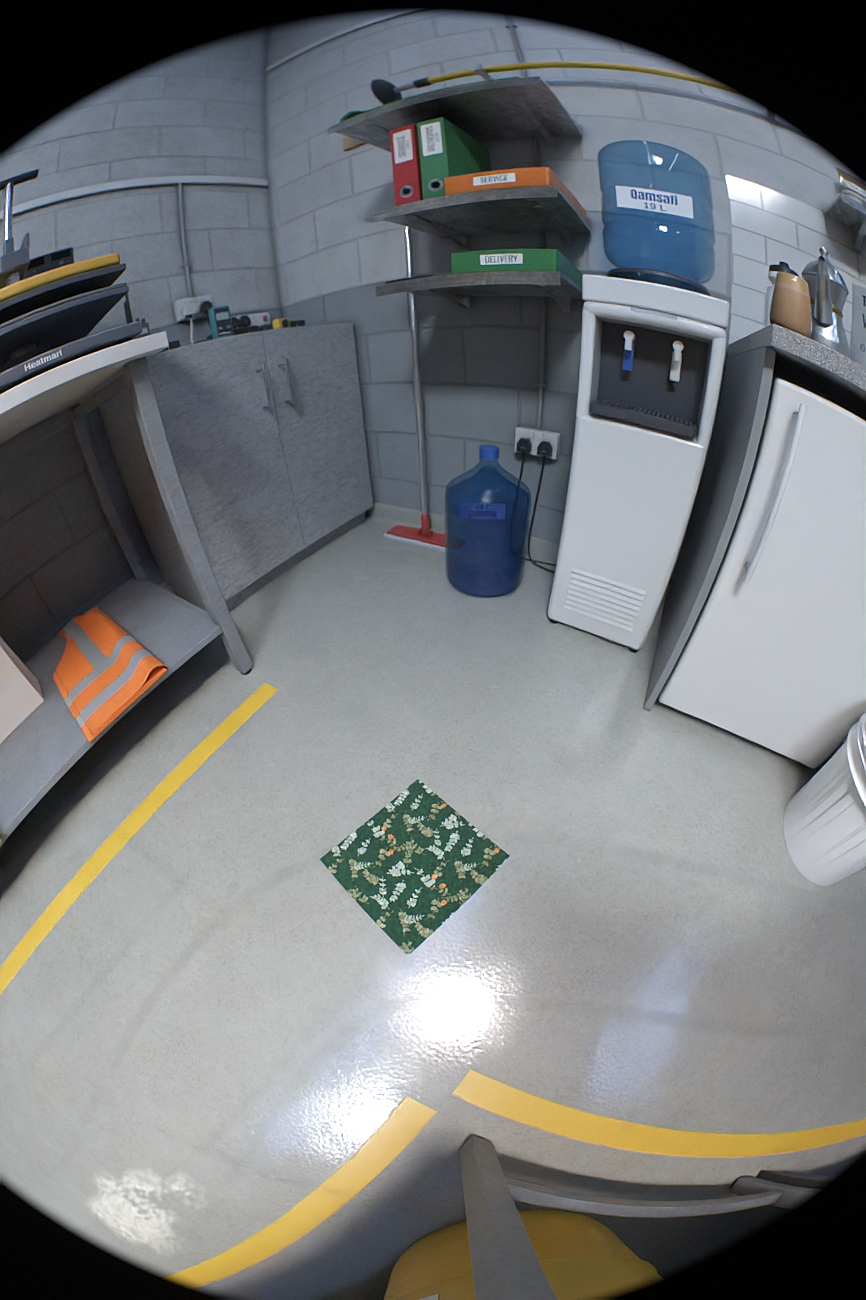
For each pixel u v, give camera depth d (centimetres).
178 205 55.0
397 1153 30.2
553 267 51.5
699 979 45.8
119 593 113.9
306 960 56.9
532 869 67.4
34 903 56.3
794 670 59.6
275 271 106.1
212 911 62.6
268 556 132.4
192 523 76.4
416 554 150.7
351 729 93.7
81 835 71.7
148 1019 44.3
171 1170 19.0
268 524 126.6
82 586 107.9
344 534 168.0
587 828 72.0
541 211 47.5
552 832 72.3
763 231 27.1
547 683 100.3
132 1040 40.0
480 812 76.9
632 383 68.3
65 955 49.5
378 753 88.5
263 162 59.8
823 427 32.1
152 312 80.3
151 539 119.5
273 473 119.1
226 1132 29.9
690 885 59.6
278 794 81.8
